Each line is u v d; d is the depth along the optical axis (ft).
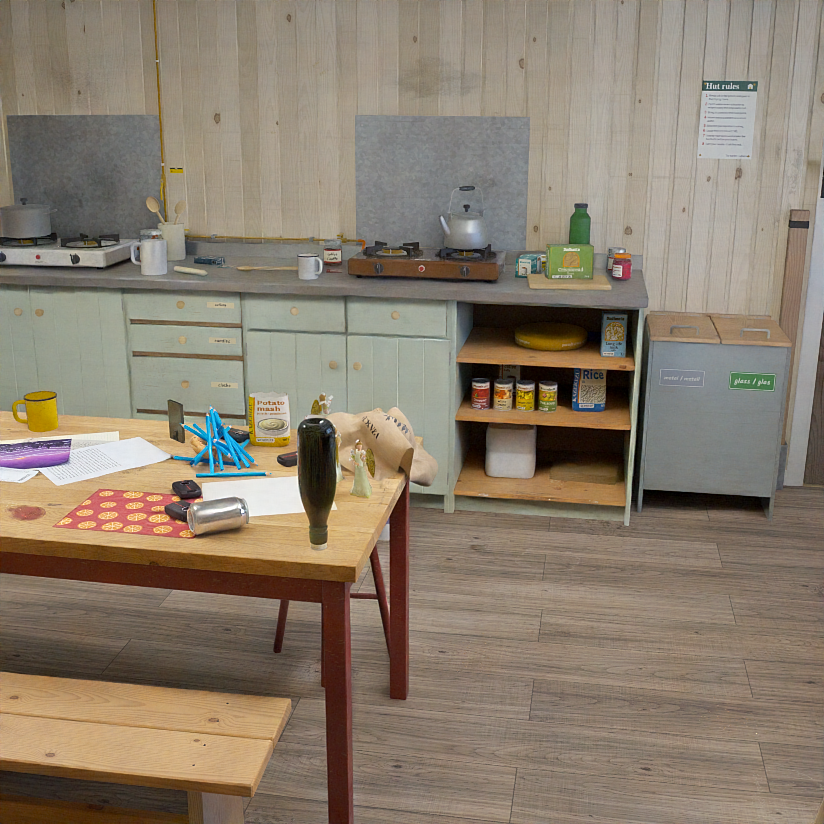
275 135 14.330
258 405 8.471
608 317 12.831
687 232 13.772
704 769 8.368
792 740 8.738
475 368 14.756
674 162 13.542
